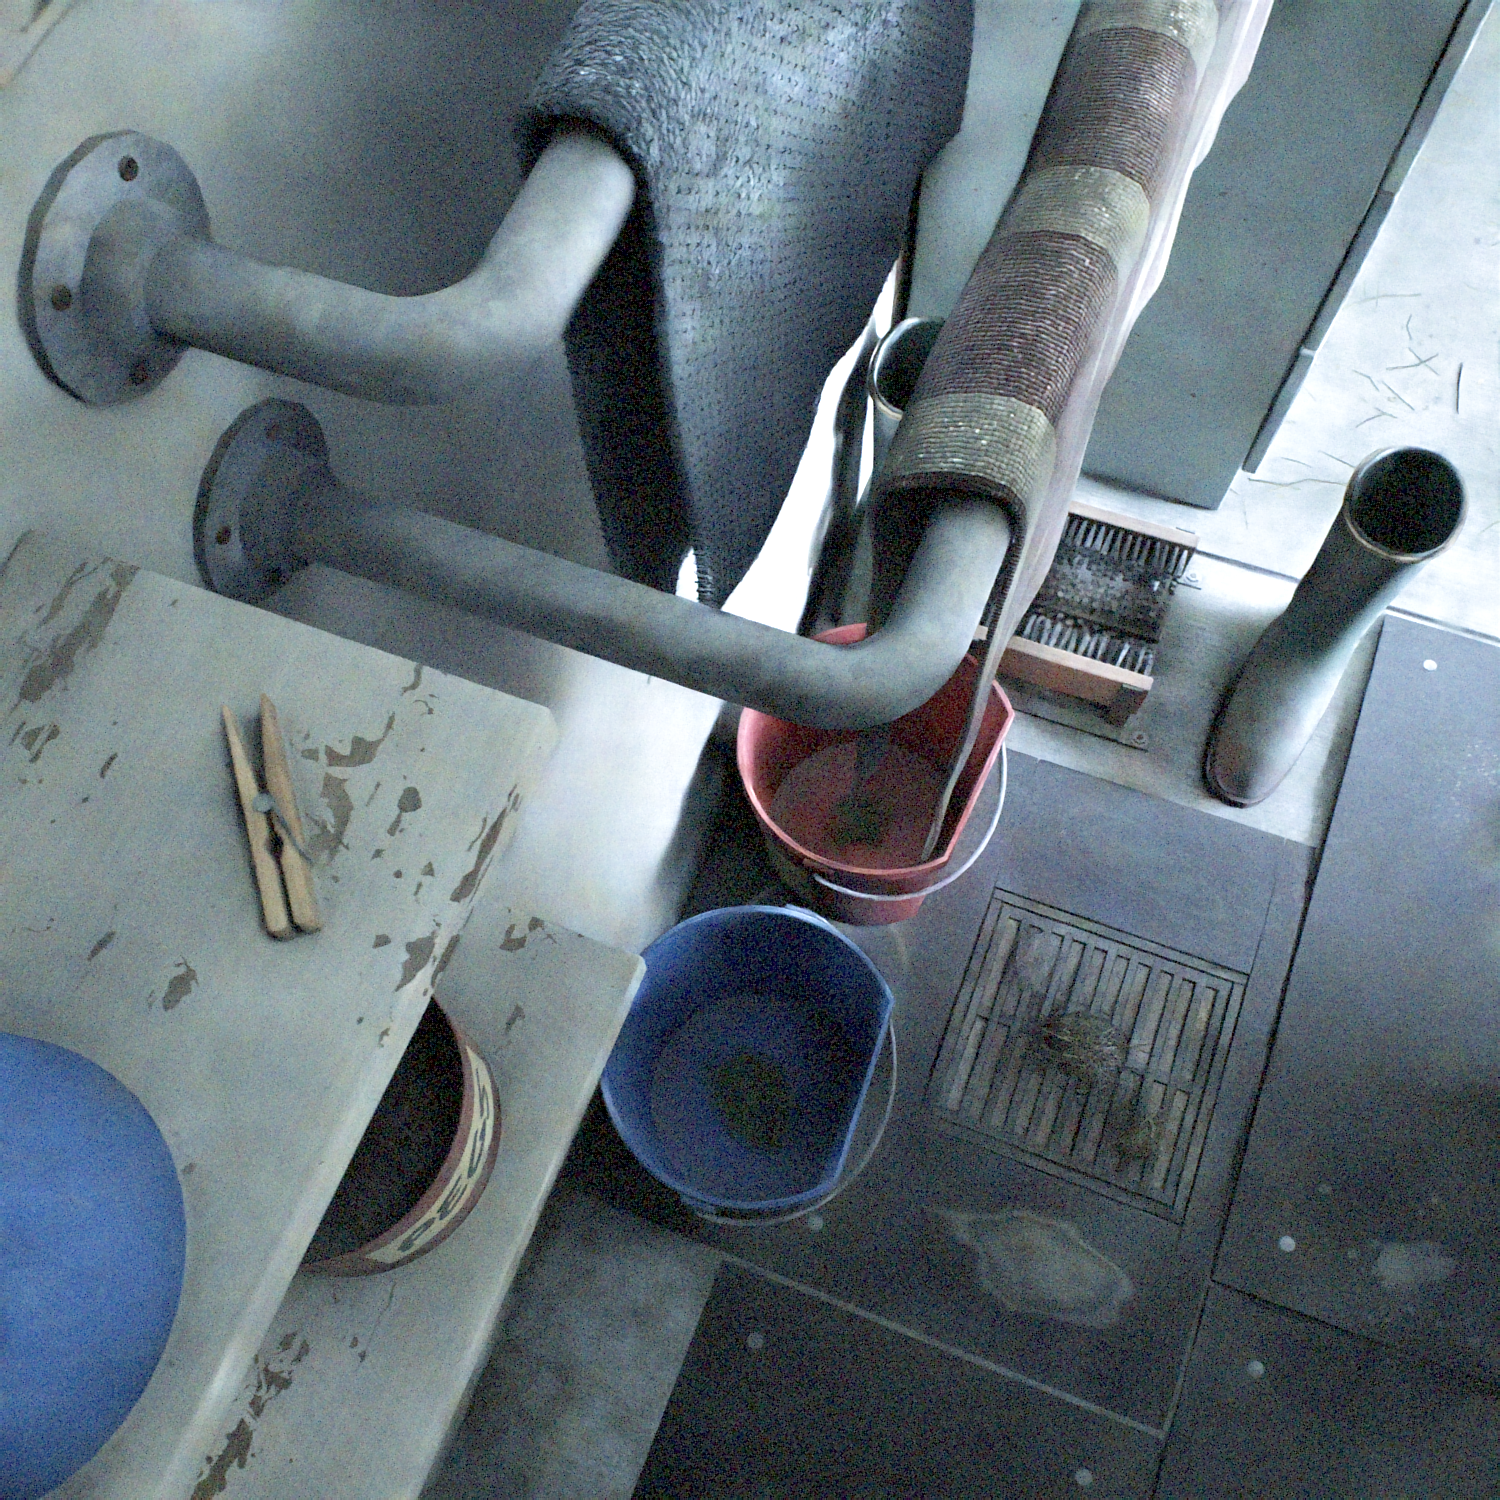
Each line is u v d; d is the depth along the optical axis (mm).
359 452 631
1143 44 610
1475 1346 1514
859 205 724
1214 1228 1572
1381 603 1592
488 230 677
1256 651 1799
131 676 427
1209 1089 1630
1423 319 2047
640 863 1437
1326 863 1729
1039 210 582
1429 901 1706
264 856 391
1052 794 1778
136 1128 361
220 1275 360
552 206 433
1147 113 594
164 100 445
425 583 544
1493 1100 1613
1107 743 1812
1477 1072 1626
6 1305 301
